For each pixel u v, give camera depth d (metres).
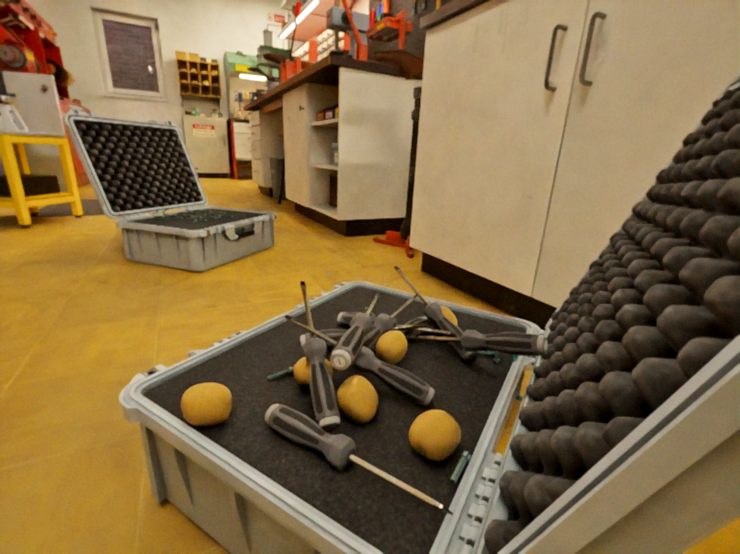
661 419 0.146
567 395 0.269
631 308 0.258
